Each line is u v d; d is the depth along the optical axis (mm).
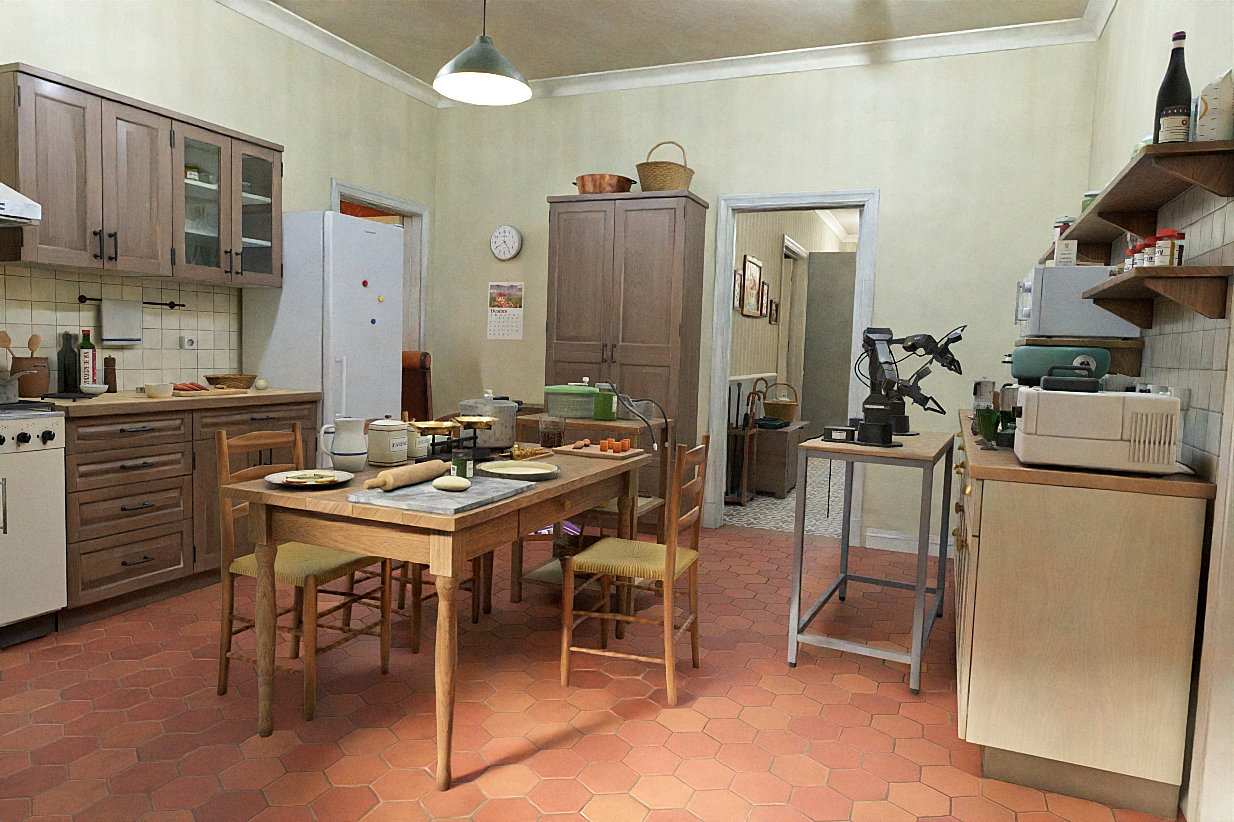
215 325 4264
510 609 3520
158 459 3363
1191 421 2209
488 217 5824
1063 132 4358
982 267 4552
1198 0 2438
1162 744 2059
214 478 3625
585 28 4590
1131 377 2964
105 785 2057
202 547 3586
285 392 4051
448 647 2045
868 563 4501
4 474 2796
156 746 2258
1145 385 2680
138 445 3272
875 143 4744
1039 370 2777
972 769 2285
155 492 3364
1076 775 2150
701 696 2704
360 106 5199
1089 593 2106
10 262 3143
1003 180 4486
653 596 3772
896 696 2757
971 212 4560
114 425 3181
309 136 4808
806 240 9344
